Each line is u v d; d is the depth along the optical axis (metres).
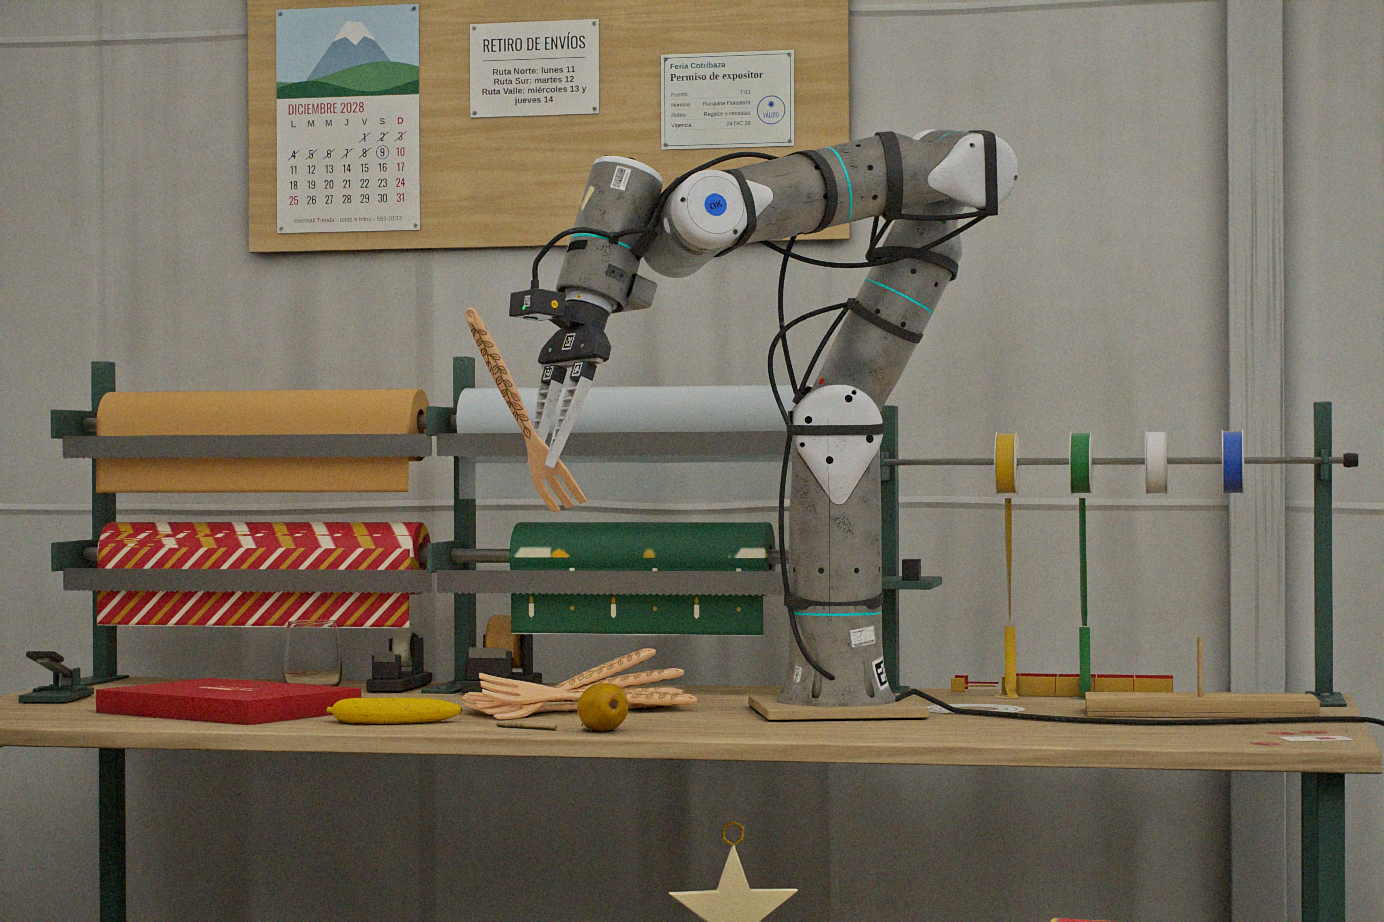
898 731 3.215
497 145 4.056
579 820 4.049
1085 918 3.885
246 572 3.813
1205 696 3.406
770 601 3.987
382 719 3.317
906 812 3.941
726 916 2.028
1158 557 3.861
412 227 4.084
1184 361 3.852
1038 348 3.895
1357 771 2.960
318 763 4.138
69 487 4.226
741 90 3.973
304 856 4.144
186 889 4.189
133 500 4.206
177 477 3.862
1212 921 3.847
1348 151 3.802
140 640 4.205
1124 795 3.872
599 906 4.043
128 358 4.206
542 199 4.041
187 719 3.394
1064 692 3.665
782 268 3.446
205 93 4.178
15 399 4.242
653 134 4.004
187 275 4.186
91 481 4.219
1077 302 3.883
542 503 4.057
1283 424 3.785
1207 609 3.847
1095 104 3.877
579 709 3.218
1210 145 3.843
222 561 3.851
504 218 4.054
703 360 4.008
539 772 4.061
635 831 4.032
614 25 4.016
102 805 3.999
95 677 3.978
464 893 4.086
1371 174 3.796
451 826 4.090
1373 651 3.797
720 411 3.695
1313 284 3.814
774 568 3.767
